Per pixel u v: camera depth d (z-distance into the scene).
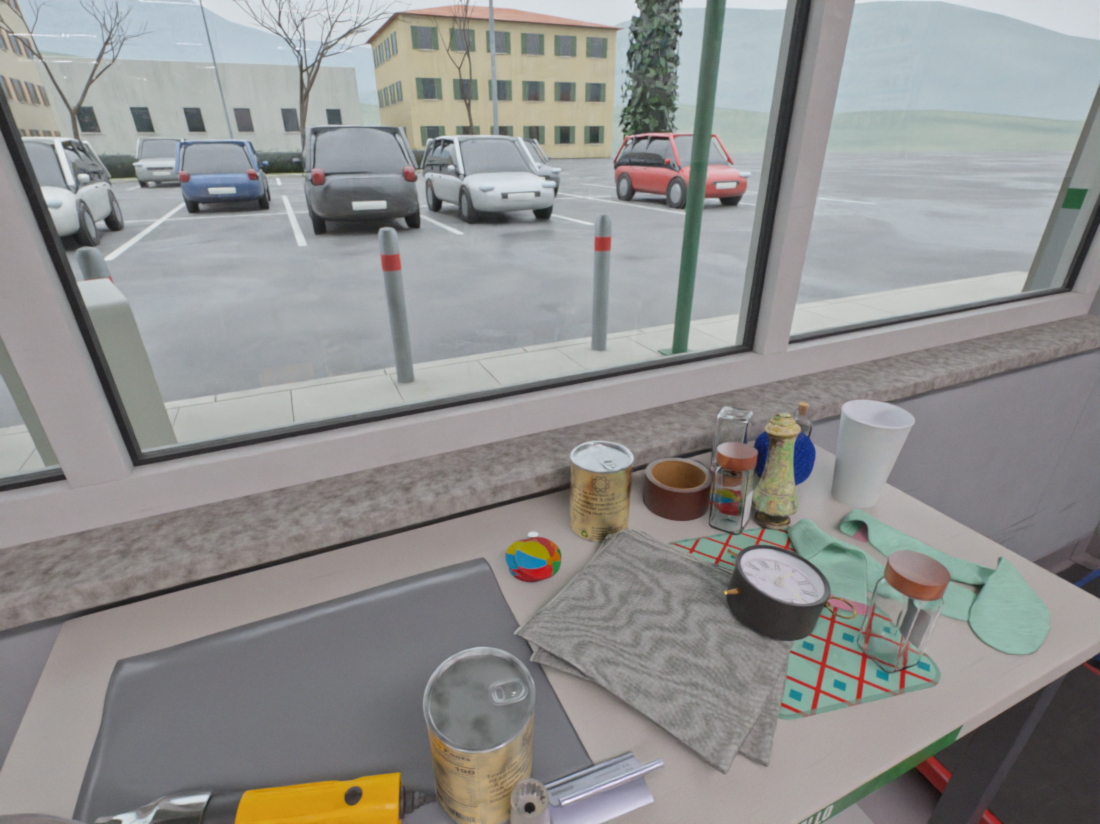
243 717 0.521
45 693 0.549
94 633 0.616
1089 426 1.604
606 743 0.497
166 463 0.724
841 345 1.139
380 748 0.493
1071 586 0.664
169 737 0.504
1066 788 1.120
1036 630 0.600
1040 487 1.639
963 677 0.554
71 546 0.669
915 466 1.299
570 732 0.505
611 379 0.962
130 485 0.697
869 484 0.785
